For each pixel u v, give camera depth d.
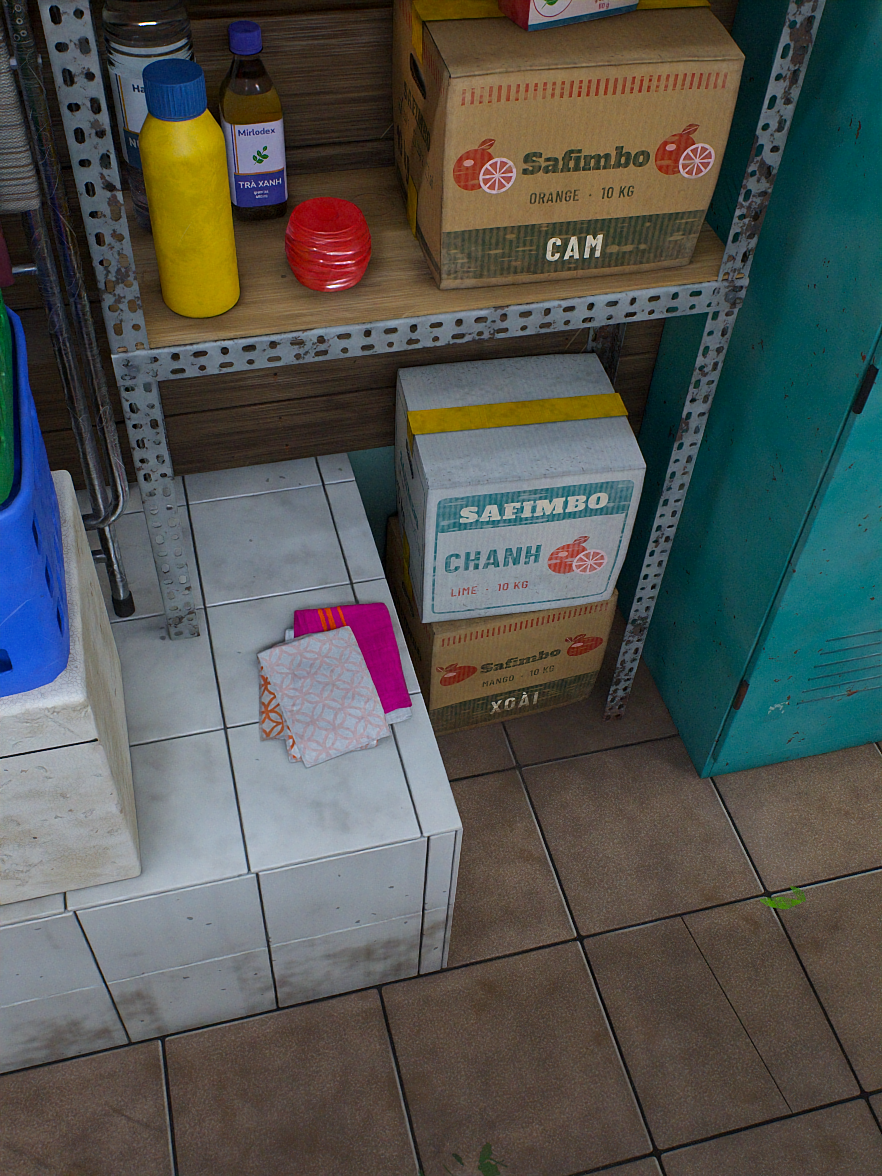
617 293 1.264
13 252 1.378
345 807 1.351
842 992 1.642
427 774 1.386
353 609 1.520
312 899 1.379
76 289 1.201
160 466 1.281
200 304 1.176
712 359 1.374
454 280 1.238
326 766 1.387
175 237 1.120
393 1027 1.583
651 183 1.199
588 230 1.225
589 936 1.685
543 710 1.939
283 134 1.258
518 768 1.866
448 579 1.632
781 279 1.379
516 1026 1.591
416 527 1.629
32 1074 1.523
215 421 1.644
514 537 1.588
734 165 1.442
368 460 1.794
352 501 1.689
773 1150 1.498
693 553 1.749
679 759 1.892
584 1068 1.557
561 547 1.626
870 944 1.692
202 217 1.107
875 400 1.262
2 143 1.086
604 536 1.624
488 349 1.674
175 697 1.445
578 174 1.173
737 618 1.641
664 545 1.617
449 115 1.094
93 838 1.197
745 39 1.370
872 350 1.229
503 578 1.653
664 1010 1.614
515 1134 1.498
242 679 1.467
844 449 1.313
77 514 1.226
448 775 1.853
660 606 1.910
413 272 1.265
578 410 1.595
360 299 1.227
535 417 1.582
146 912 1.300
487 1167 1.467
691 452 1.487
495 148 1.131
